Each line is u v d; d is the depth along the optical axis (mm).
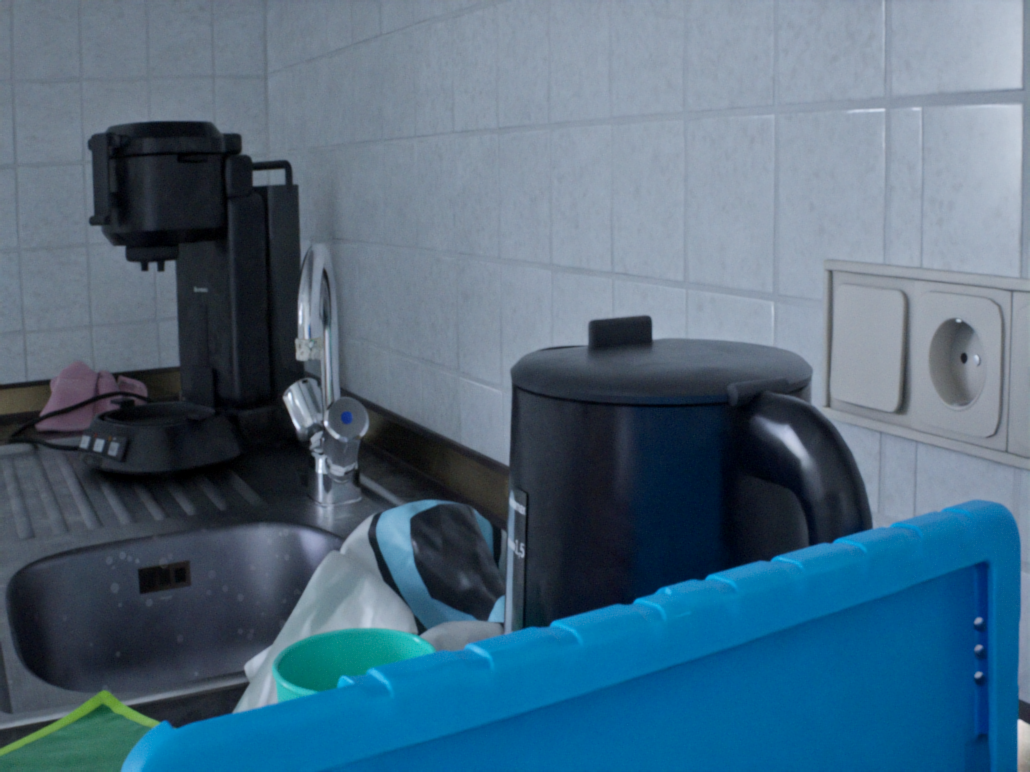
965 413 615
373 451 1405
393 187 1349
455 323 1220
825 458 411
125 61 1690
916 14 635
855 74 682
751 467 448
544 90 1018
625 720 290
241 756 225
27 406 1655
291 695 494
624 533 453
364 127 1422
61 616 1048
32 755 658
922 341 639
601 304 960
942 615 357
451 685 250
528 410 481
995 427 597
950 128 620
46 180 1652
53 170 1656
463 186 1180
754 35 762
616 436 451
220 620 1137
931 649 354
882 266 665
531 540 482
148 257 1328
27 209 1643
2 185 1621
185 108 1742
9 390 1647
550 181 1022
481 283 1158
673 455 448
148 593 1102
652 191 882
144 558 1098
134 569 1094
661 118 866
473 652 262
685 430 447
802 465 418
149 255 1326
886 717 344
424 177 1267
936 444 637
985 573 362
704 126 819
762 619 299
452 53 1183
